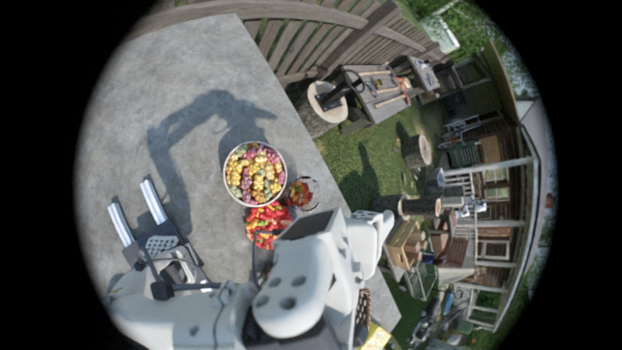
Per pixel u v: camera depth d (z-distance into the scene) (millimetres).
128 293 65
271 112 385
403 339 2292
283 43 748
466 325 3581
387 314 558
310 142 435
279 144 389
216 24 302
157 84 234
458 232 3352
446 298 3749
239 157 283
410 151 2399
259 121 367
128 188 203
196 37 275
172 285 57
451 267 2896
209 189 300
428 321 2453
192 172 283
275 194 311
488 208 3842
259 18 478
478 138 3330
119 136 189
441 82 3650
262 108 373
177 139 267
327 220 82
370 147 2120
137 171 216
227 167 262
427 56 2170
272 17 476
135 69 193
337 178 1775
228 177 263
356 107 1769
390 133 2439
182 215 265
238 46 342
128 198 201
